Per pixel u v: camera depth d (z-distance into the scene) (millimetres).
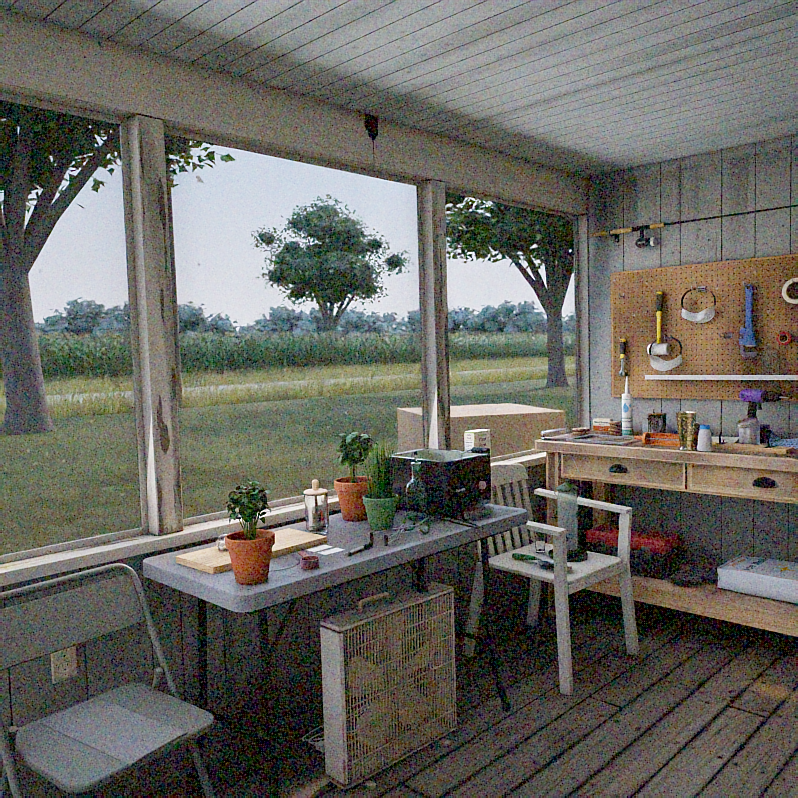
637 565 3521
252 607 1860
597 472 3508
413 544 2293
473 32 2162
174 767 2341
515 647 3333
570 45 2275
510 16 2065
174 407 2328
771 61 2451
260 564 1932
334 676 2245
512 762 2406
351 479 2659
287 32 2132
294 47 2231
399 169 3010
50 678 2059
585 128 3142
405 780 2320
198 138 2426
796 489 2910
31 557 2088
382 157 2940
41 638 1829
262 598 1879
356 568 2110
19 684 2001
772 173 3395
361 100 2715
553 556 2871
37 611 1852
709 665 3089
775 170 3386
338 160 2814
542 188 3748
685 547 3802
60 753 1683
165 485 2314
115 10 1963
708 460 3085
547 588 3856
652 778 2295
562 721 2661
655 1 2000
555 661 3172
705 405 3681
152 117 2253
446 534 2406
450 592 2561
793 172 3335
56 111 2109
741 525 3600
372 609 2358
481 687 2947
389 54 2304
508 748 2491
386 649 2482
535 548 3370
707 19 2120
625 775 2315
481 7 2006
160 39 2149
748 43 2298
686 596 3253
